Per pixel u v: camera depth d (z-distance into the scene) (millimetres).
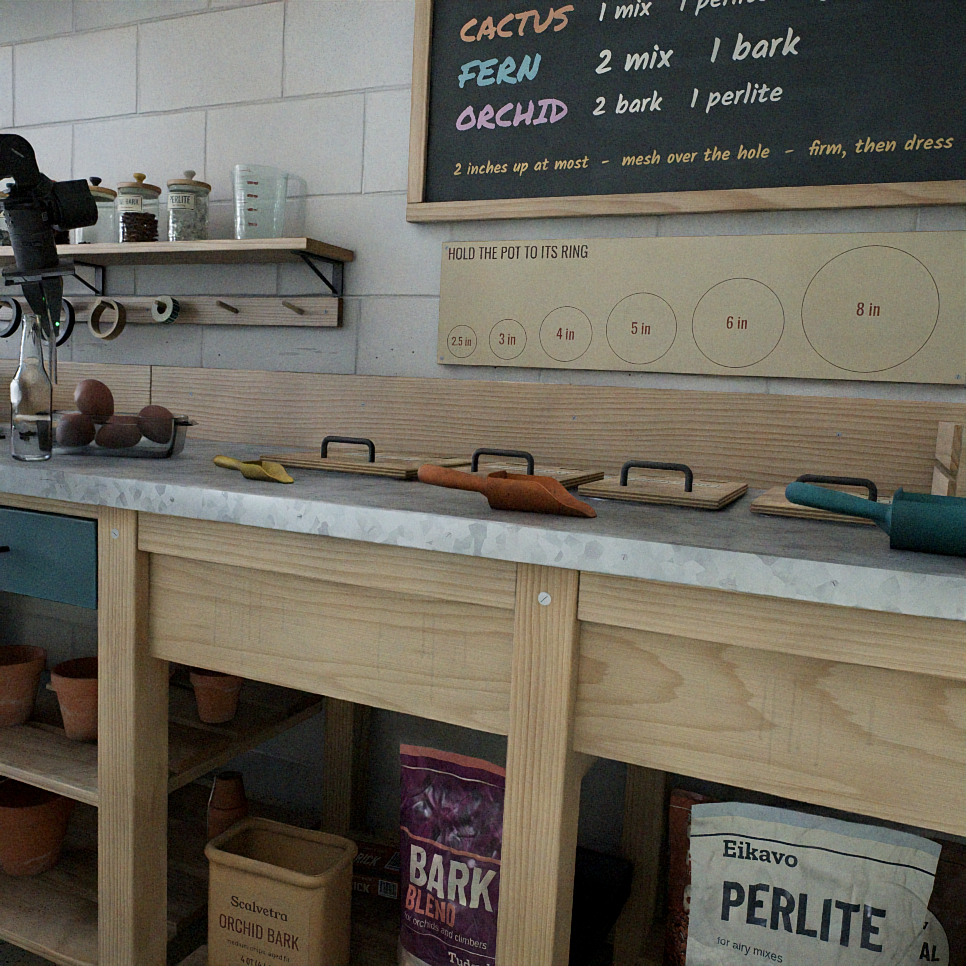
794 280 1457
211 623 1197
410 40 1719
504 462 1538
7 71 2174
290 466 1413
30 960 1561
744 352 1499
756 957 1055
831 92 1410
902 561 845
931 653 816
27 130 2161
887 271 1399
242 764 2043
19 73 2157
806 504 971
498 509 1069
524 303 1655
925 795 847
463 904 1304
